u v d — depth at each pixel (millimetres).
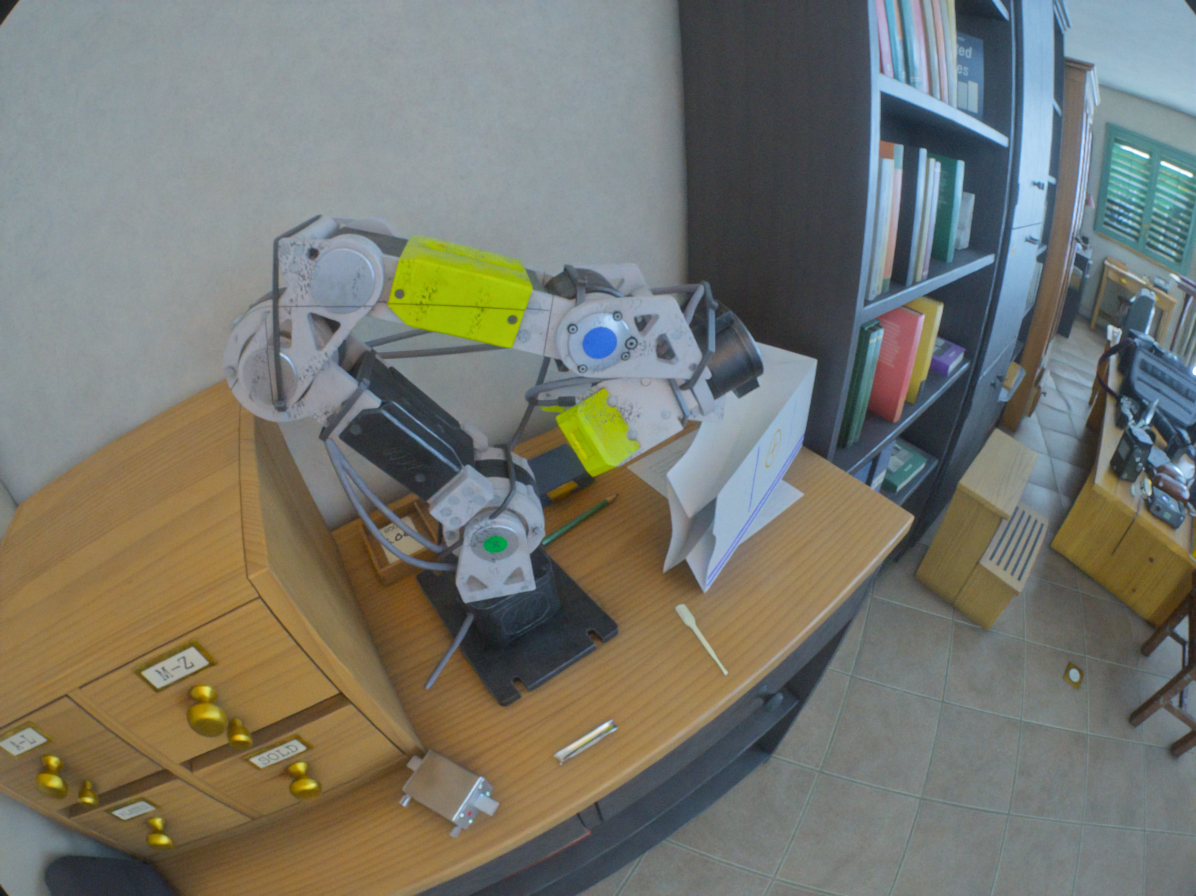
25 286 221
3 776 100
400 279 250
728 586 480
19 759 110
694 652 426
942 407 1164
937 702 1075
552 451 634
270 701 235
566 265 323
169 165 285
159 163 276
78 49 148
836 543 508
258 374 247
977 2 474
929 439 1237
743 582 482
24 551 203
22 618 154
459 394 623
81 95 177
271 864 248
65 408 303
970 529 1188
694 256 693
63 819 137
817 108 421
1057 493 1621
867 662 1228
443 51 390
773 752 1005
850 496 563
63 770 137
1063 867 539
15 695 111
